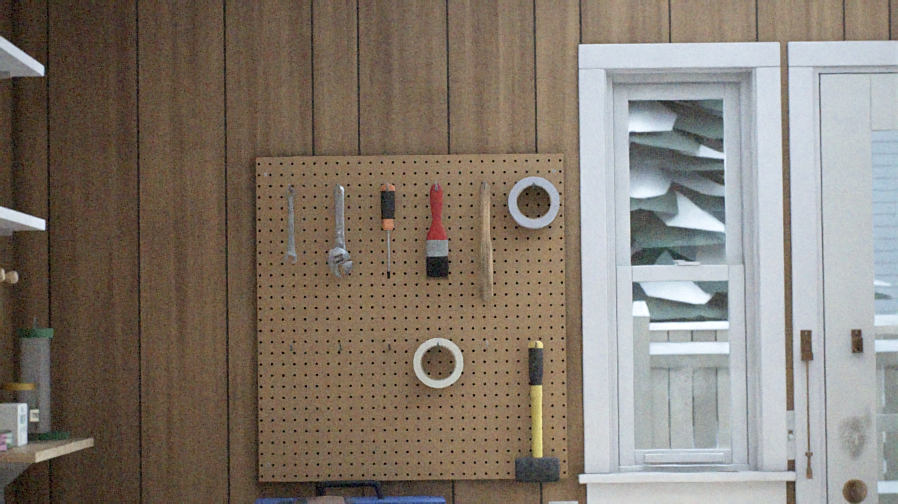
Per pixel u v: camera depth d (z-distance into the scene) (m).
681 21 5.798
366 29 5.796
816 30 5.797
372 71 5.792
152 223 5.778
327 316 5.750
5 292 5.666
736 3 5.799
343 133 5.787
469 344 5.748
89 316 5.770
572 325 5.771
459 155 5.764
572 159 5.785
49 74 5.790
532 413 5.698
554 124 5.788
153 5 5.797
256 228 5.778
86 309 5.771
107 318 5.770
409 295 5.752
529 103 5.790
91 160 5.783
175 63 5.792
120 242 5.776
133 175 5.782
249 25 5.795
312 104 5.789
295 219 5.758
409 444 5.739
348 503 5.358
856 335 5.771
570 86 5.792
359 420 5.741
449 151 5.785
